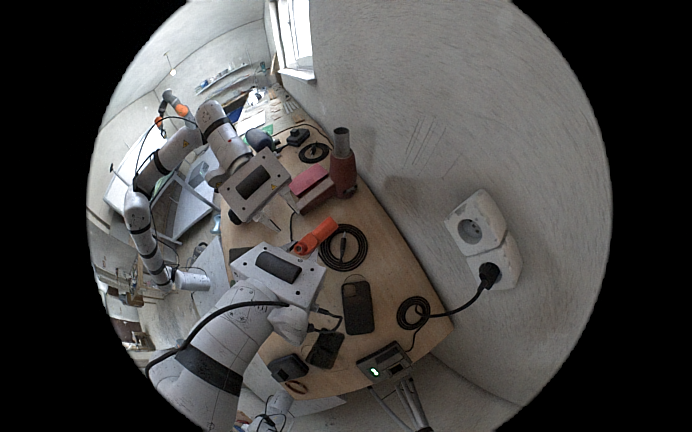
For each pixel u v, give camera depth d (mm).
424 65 96
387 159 303
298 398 119
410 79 131
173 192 1107
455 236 155
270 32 537
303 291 150
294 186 433
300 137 532
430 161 193
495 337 90
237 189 185
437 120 141
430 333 244
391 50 112
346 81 261
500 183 95
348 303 291
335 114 428
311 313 285
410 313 282
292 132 508
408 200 300
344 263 344
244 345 57
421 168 220
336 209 420
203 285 349
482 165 111
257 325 83
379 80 181
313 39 218
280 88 1297
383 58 136
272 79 1887
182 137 107
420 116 163
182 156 130
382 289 317
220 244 511
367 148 360
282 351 219
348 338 255
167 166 99
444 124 135
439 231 239
